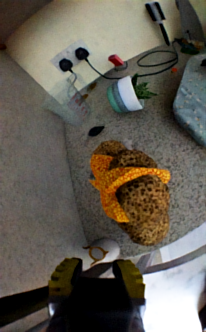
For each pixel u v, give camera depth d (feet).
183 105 0.507
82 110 1.067
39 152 0.753
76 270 0.185
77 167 0.924
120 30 1.065
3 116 0.565
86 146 0.985
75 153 1.014
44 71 1.268
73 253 0.424
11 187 0.413
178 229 0.363
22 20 0.548
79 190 0.807
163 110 0.757
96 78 1.563
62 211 0.613
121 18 0.907
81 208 0.722
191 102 0.483
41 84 1.387
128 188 0.246
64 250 0.402
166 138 0.657
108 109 1.070
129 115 0.905
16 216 0.341
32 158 0.661
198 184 0.422
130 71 1.226
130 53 1.373
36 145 0.761
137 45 1.278
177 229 0.366
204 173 0.425
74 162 0.968
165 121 0.711
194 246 1.005
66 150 1.111
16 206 0.376
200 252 0.286
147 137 0.735
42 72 1.267
